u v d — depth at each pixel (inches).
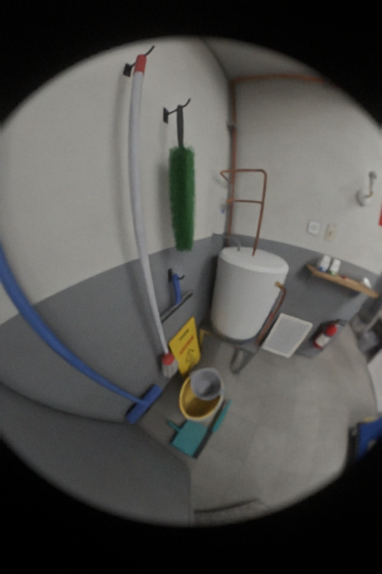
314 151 13.41
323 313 28.64
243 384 33.03
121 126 5.59
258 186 26.53
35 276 5.15
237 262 22.05
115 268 11.18
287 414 20.92
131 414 16.79
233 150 22.59
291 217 25.44
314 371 30.62
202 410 26.60
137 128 5.18
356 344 32.39
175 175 10.45
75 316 8.47
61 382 7.04
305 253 26.91
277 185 23.66
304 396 24.01
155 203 12.74
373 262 13.96
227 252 26.93
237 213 33.50
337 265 19.64
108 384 10.34
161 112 7.15
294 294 33.19
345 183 12.50
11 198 2.29
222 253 26.61
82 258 8.11
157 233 14.66
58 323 7.12
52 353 6.57
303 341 36.29
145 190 10.97
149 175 10.54
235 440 17.95
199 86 7.15
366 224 12.68
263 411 23.95
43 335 4.76
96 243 8.81
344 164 10.13
